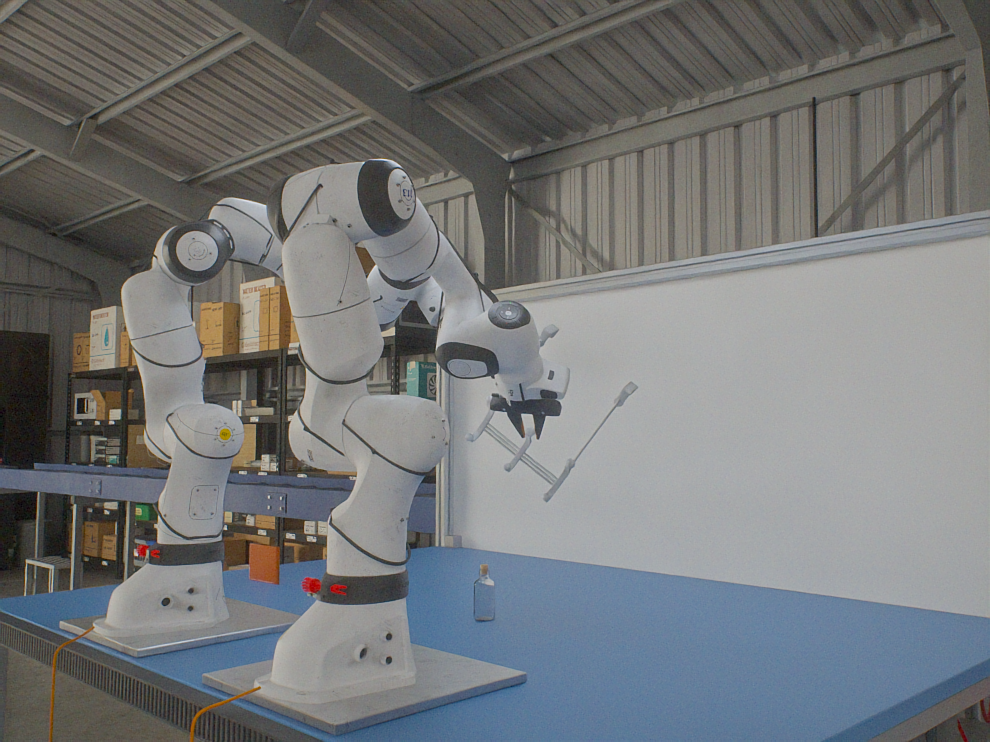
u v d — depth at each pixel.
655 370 2.319
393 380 5.462
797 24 4.430
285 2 4.868
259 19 4.746
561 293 2.509
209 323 7.074
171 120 6.601
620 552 2.369
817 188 4.655
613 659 1.409
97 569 8.458
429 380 5.749
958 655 1.454
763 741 1.040
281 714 1.138
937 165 4.238
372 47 5.251
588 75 5.133
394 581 1.251
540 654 1.440
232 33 5.243
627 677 1.306
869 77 4.471
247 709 1.170
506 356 1.531
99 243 9.630
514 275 6.085
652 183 5.322
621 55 4.908
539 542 2.570
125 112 6.641
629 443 2.365
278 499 3.853
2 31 5.897
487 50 5.074
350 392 1.290
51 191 8.457
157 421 1.656
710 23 4.530
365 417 1.245
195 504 1.618
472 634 1.583
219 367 7.951
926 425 1.848
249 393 7.807
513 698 1.202
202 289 8.937
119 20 5.480
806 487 2.020
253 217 1.666
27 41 5.921
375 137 6.275
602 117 5.515
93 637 1.548
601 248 5.557
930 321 1.853
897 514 1.880
